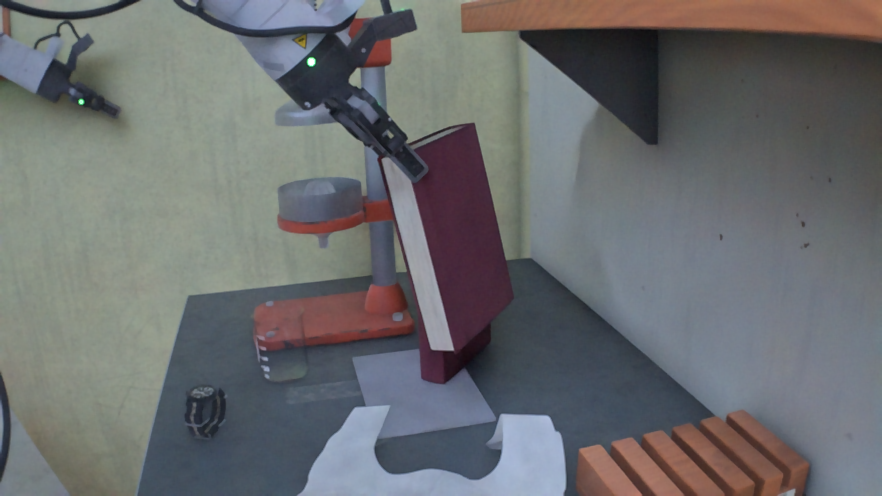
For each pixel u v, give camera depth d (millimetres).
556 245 1259
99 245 1307
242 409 855
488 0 720
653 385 877
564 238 1218
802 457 624
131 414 1428
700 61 742
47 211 1258
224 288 1399
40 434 1386
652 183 894
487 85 1405
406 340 1048
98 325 1353
